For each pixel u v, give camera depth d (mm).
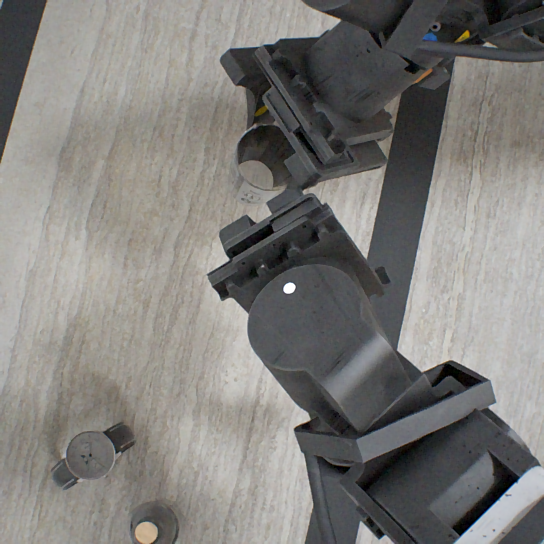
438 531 452
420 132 837
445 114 840
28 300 809
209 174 829
